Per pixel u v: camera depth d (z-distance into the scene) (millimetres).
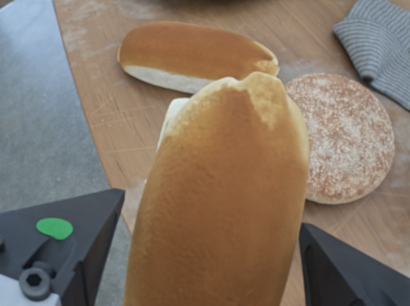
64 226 76
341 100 234
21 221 72
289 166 101
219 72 254
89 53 326
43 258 64
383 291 73
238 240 94
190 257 94
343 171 213
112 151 273
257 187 96
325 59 295
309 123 228
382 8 307
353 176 212
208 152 99
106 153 273
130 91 298
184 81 272
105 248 95
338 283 81
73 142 1327
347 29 282
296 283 215
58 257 67
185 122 110
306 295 98
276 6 331
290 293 212
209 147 99
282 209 98
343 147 217
